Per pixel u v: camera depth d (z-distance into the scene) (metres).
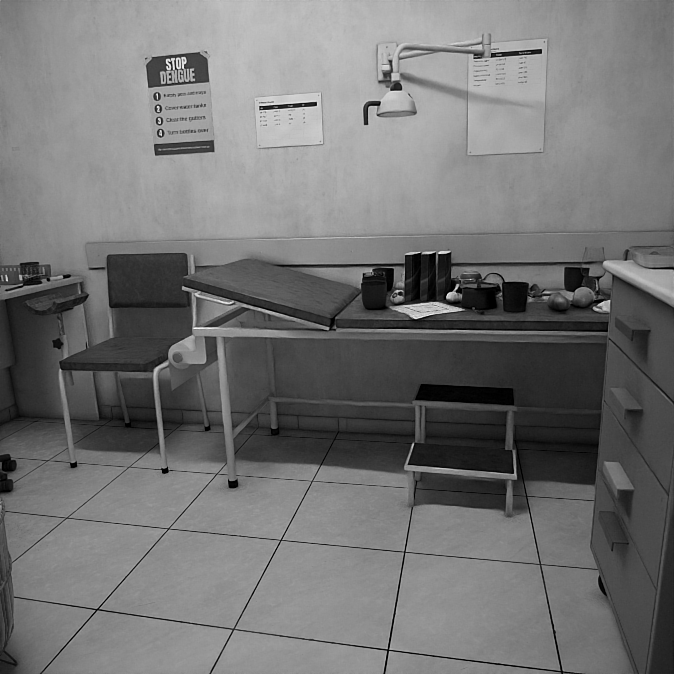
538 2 2.122
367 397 2.649
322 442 2.599
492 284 1.975
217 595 1.602
